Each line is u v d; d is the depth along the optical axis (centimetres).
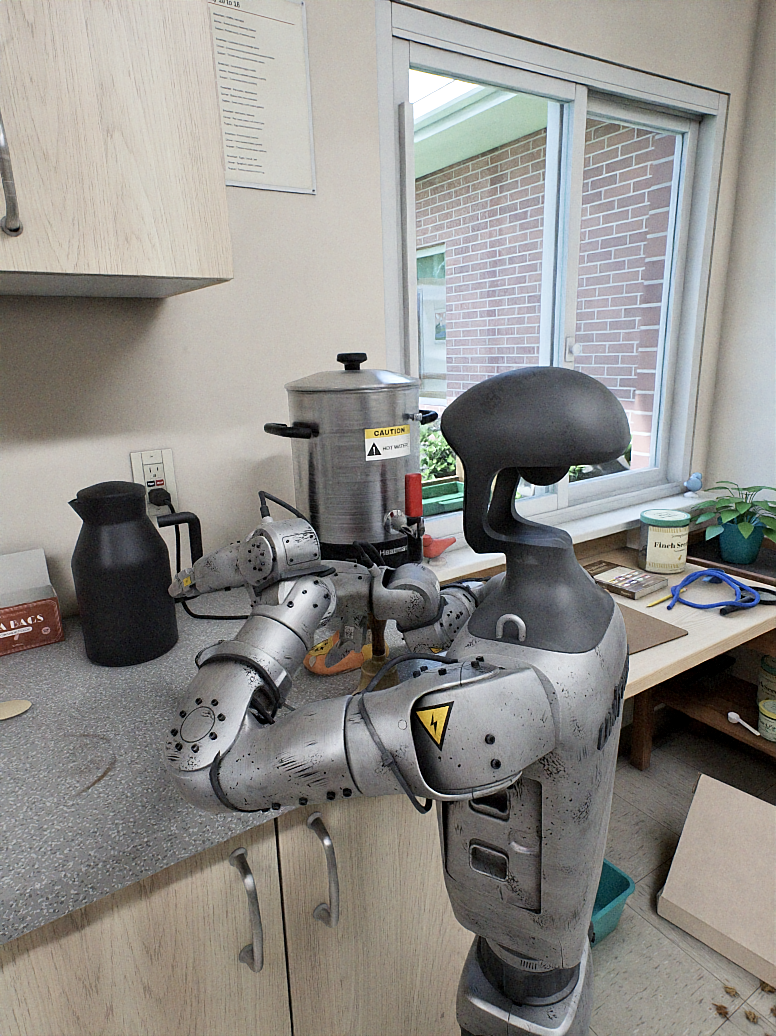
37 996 62.0
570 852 47.8
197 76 77.0
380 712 42.2
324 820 76.8
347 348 130.7
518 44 139.3
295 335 124.0
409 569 69.8
